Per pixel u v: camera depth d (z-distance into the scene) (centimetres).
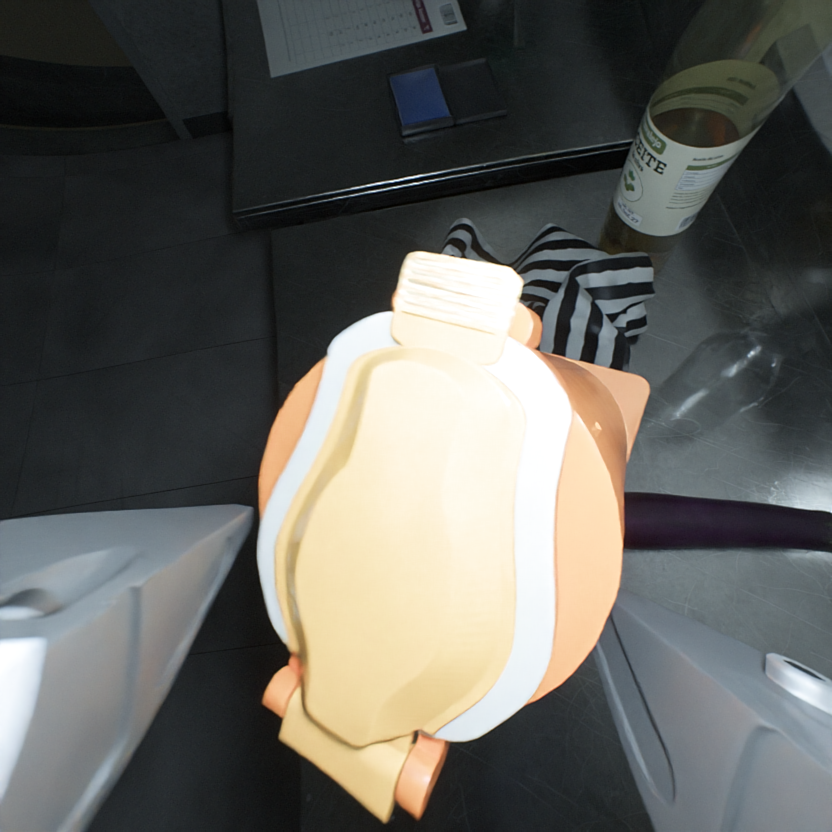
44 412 154.1
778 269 47.9
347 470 8.3
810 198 44.3
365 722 8.4
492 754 37.9
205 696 120.4
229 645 124.3
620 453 12.3
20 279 174.6
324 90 67.2
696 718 6.8
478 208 57.2
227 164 186.0
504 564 7.9
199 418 148.2
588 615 8.0
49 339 164.2
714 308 49.9
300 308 54.5
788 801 5.9
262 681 120.5
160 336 160.2
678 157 37.3
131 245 175.9
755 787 6.2
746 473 43.8
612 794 36.6
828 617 39.6
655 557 42.0
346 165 61.6
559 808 36.6
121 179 188.8
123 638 5.7
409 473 7.8
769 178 47.8
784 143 46.4
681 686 7.1
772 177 47.5
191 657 124.0
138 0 156.3
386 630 8.2
